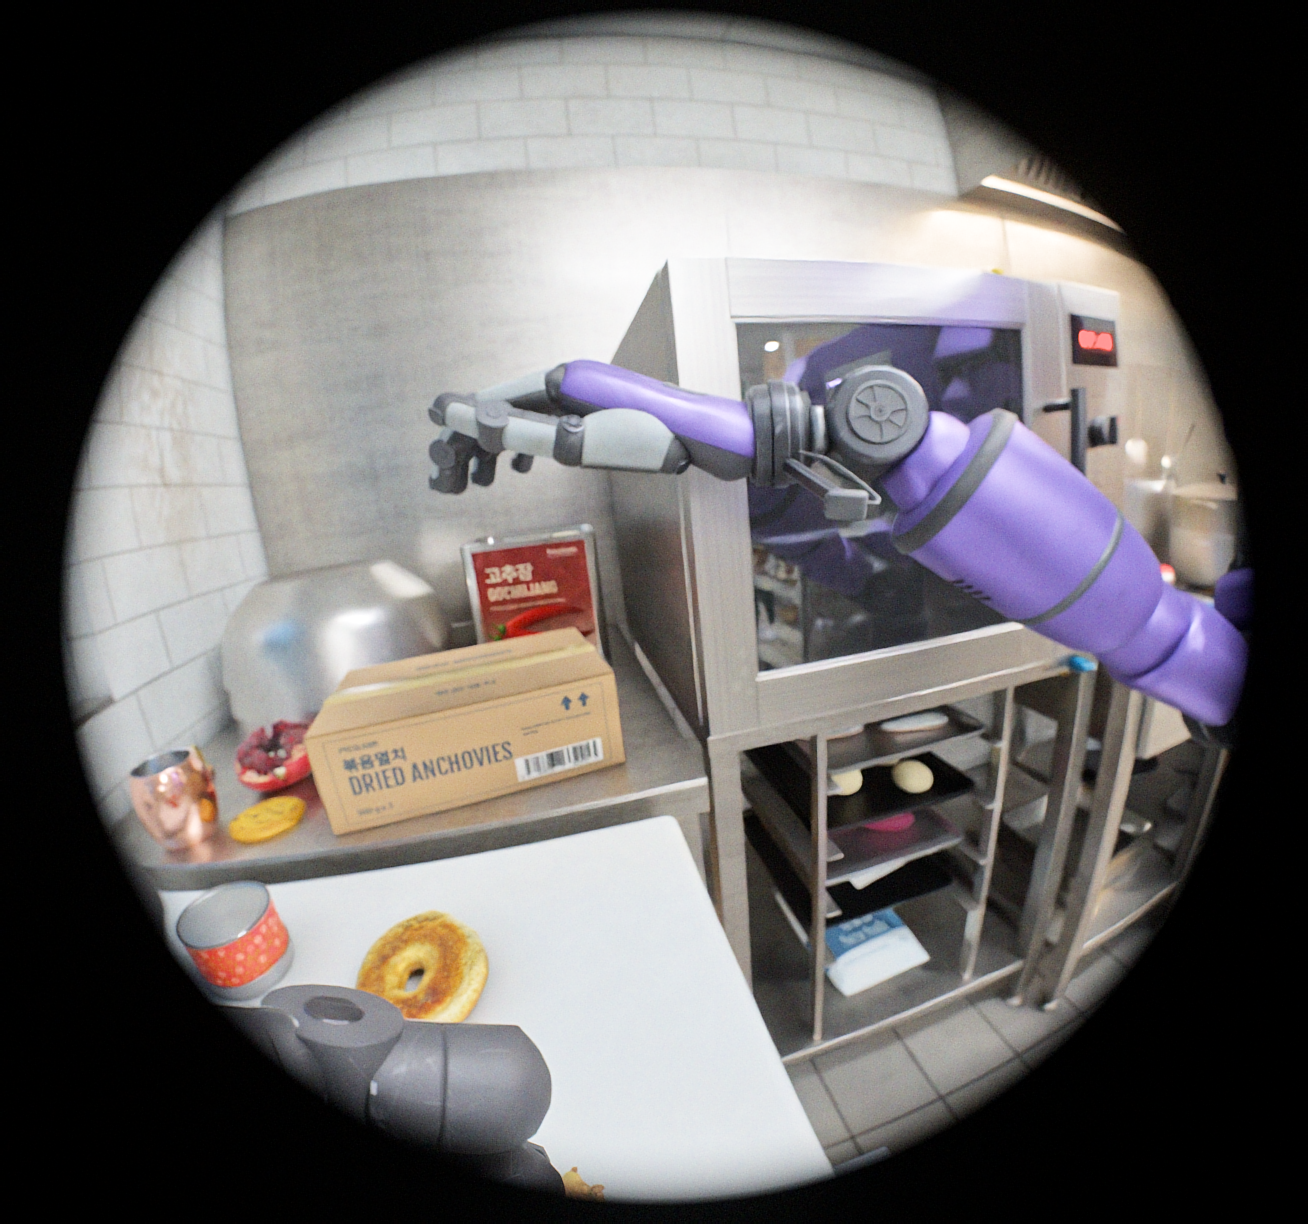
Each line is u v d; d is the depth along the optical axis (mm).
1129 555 354
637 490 877
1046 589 372
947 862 1481
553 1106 257
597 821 566
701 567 598
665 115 1069
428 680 645
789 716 665
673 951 363
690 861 459
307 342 1019
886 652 681
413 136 970
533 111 1011
